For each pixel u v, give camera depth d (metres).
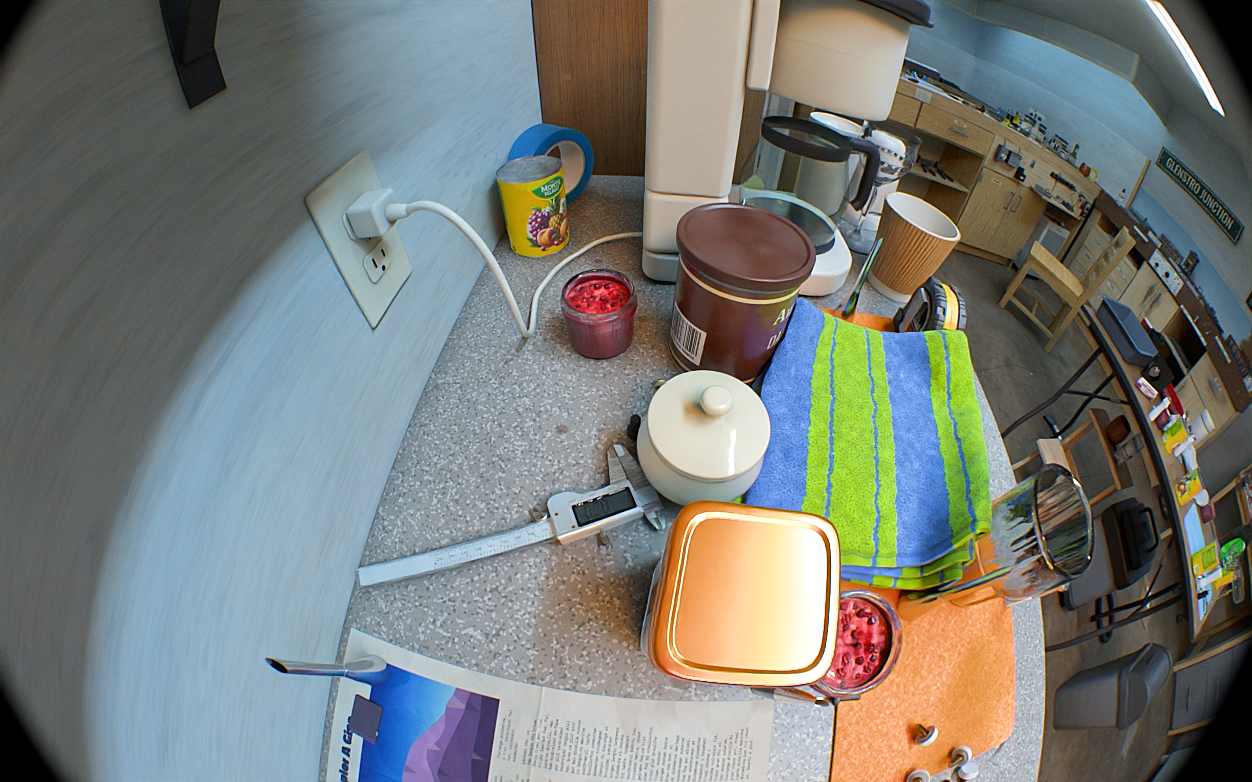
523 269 0.445
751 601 0.133
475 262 0.434
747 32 0.213
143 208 0.072
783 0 0.209
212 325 0.125
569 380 0.346
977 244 2.019
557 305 0.405
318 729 0.150
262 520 0.156
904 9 0.159
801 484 0.249
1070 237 1.658
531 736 0.174
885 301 0.412
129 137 0.052
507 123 0.455
